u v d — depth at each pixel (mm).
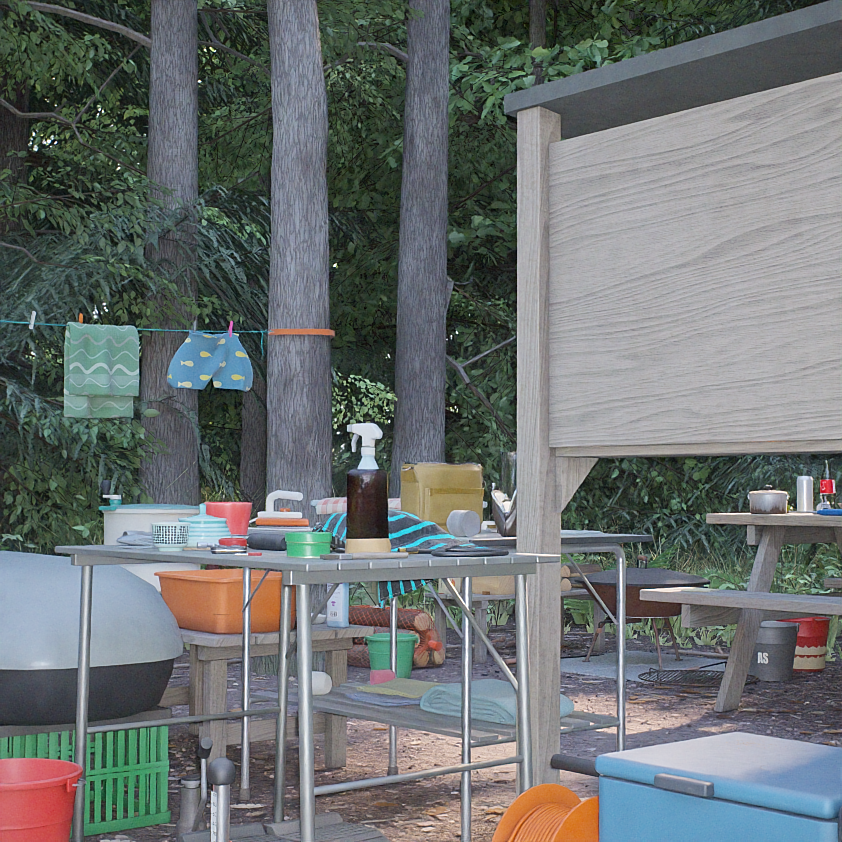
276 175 6766
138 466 8379
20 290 9090
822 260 2640
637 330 2971
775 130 2728
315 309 6694
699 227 2858
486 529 3745
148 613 3487
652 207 2952
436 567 2754
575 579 6988
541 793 2621
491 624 8495
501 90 9810
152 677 3467
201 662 4957
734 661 5572
